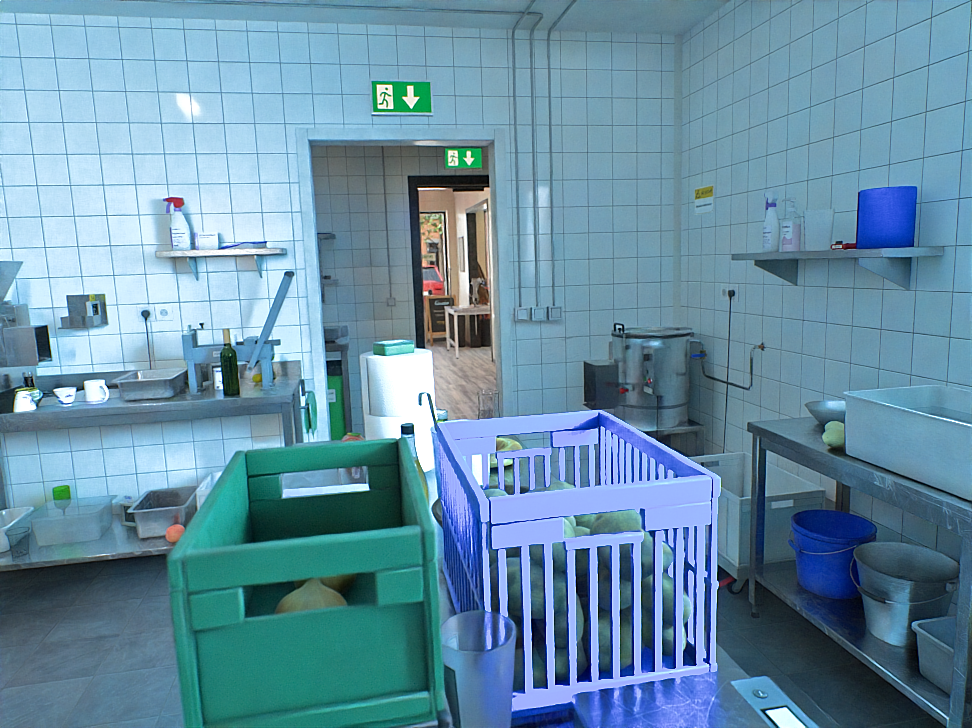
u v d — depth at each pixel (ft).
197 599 1.645
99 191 11.044
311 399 11.076
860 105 8.377
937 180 7.351
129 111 10.971
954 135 7.111
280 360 11.974
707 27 11.736
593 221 12.756
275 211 11.619
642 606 2.892
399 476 2.679
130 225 11.203
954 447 5.739
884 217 7.333
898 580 6.772
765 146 10.324
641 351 11.762
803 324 9.706
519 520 2.531
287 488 5.577
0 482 11.158
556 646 2.727
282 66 11.328
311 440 12.274
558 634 2.715
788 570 8.744
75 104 10.806
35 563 9.838
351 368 18.899
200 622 1.654
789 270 9.725
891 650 6.922
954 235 7.186
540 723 2.634
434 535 1.744
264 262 11.697
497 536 2.523
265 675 1.728
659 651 2.736
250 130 11.366
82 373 11.295
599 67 12.380
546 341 12.896
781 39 9.794
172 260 11.403
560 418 3.863
